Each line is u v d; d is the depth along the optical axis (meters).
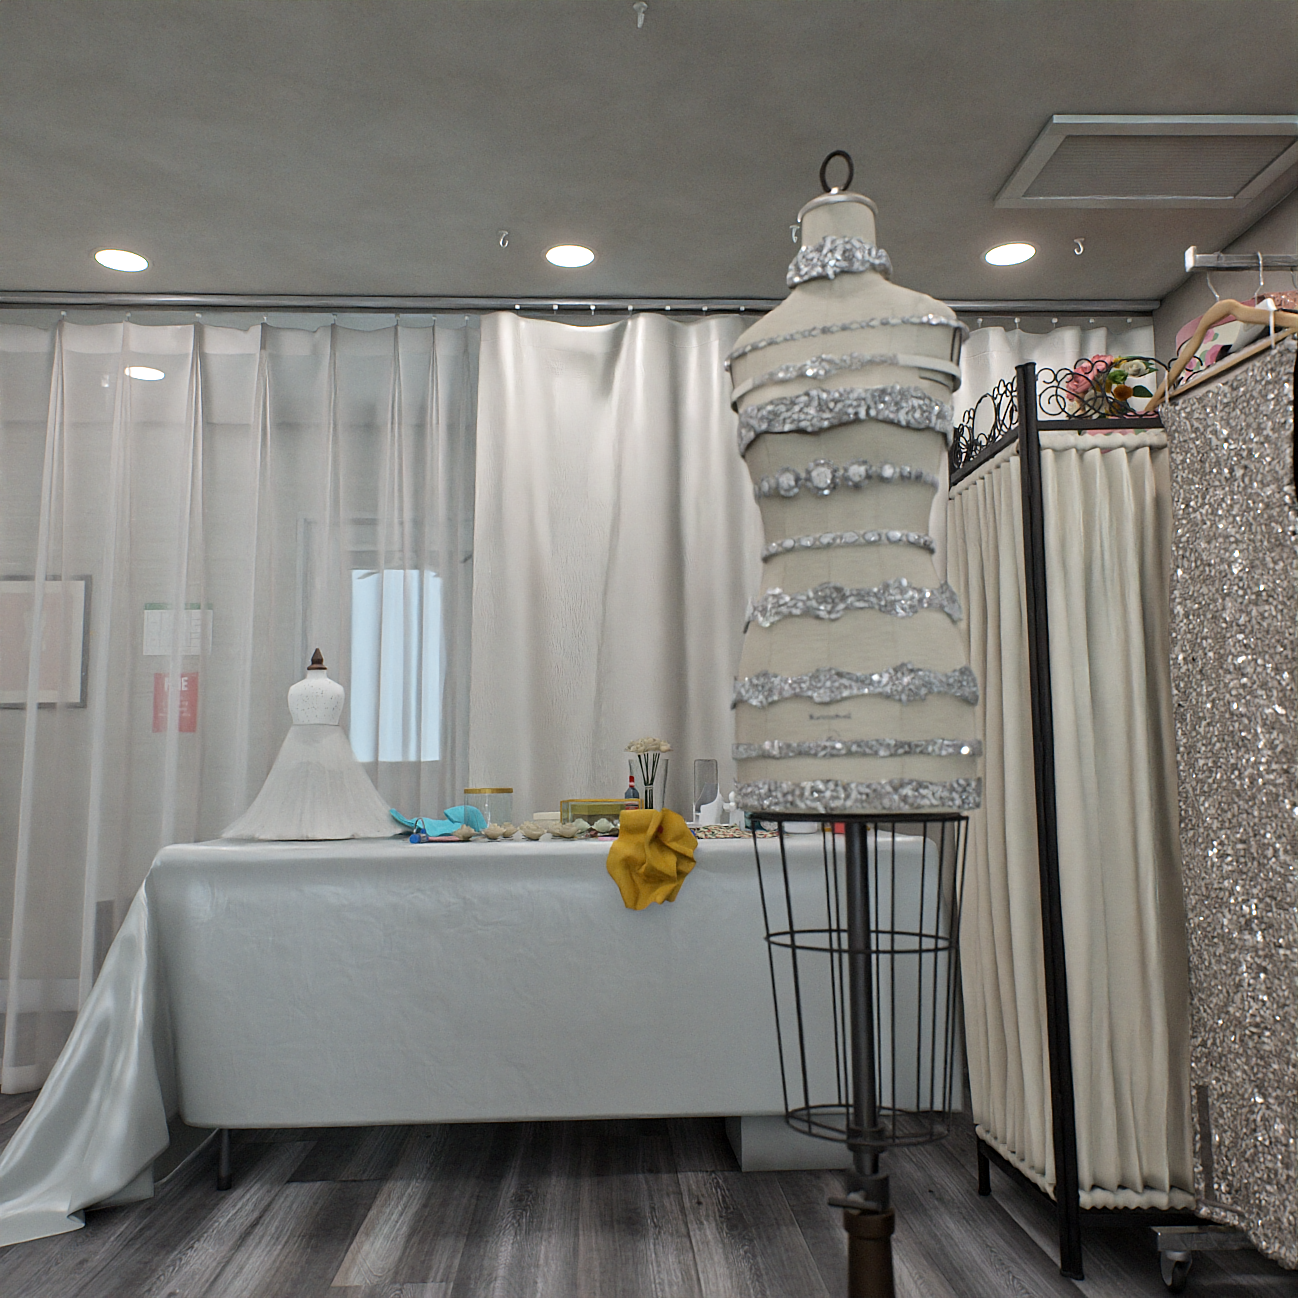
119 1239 2.426
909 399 1.509
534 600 3.745
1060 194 3.173
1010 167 3.053
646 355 3.807
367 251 3.490
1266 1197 1.917
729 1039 2.725
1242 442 1.987
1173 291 3.844
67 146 2.913
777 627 1.566
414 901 2.728
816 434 1.544
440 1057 2.693
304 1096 2.672
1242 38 2.542
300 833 2.947
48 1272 2.273
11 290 3.755
